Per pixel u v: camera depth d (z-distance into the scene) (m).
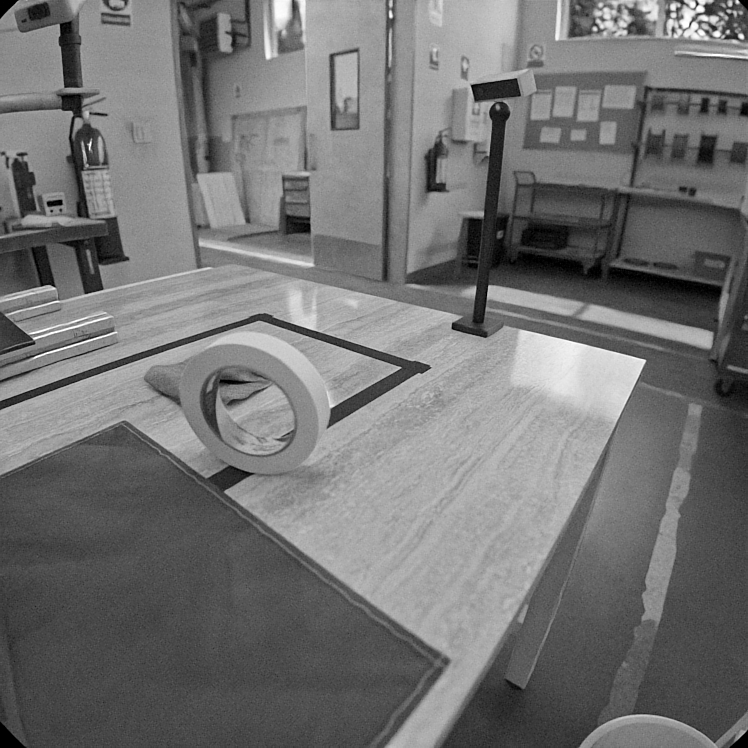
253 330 0.660
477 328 0.646
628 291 3.905
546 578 0.738
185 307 0.760
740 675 0.857
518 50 4.412
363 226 3.956
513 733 0.807
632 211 4.324
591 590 1.120
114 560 0.272
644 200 4.218
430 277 4.212
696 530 1.298
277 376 0.313
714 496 1.437
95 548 0.280
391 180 3.664
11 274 1.653
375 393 0.485
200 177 6.705
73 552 0.275
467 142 4.115
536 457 0.384
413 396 0.481
